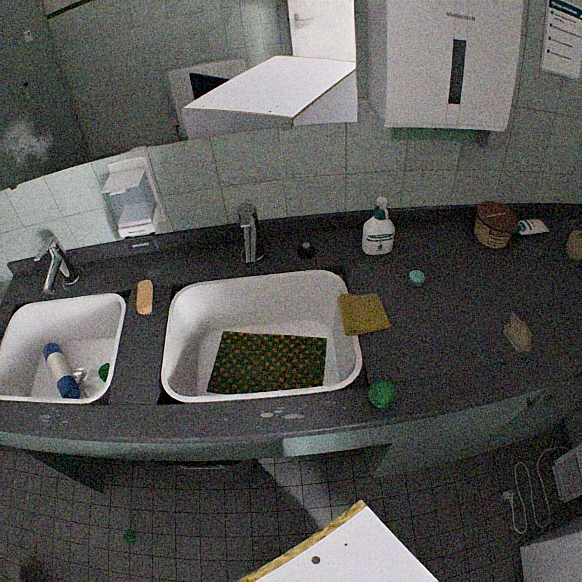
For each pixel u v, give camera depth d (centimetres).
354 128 80.2
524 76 66.0
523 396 81.4
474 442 108.3
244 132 79.9
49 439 74.5
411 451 103.0
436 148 83.9
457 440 101.8
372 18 57.0
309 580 46.2
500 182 91.3
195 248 101.8
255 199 94.2
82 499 133.1
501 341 73.5
